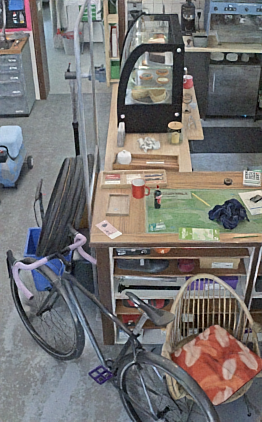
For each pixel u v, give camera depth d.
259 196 3.027
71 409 2.982
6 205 4.569
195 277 2.763
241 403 2.984
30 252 3.635
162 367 2.449
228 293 3.046
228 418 2.908
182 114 3.876
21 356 3.293
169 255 2.866
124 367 2.698
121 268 2.983
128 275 2.954
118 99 3.473
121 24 5.603
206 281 3.015
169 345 2.681
